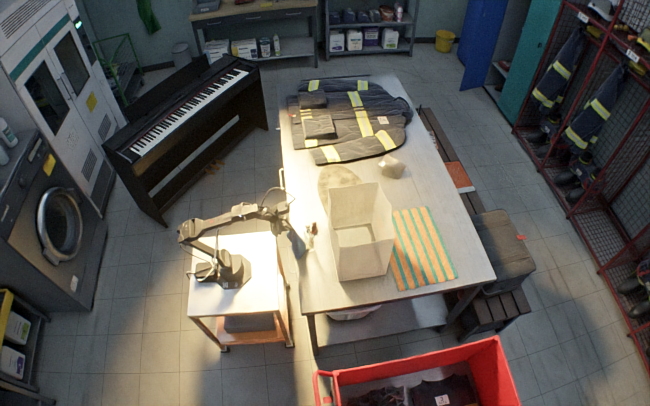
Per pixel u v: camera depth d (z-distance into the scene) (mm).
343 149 2095
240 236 1937
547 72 2839
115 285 2509
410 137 2207
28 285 1916
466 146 3447
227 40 4118
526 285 2478
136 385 2040
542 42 2810
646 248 2375
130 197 3074
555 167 3273
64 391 1953
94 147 2782
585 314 2286
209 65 2908
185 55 4224
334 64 4443
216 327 2329
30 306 2073
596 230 2771
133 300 2436
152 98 2539
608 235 2647
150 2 3687
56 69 2183
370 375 1622
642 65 2057
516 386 2012
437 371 1797
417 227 1773
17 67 1721
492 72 3908
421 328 2100
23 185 1695
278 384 2093
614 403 1831
